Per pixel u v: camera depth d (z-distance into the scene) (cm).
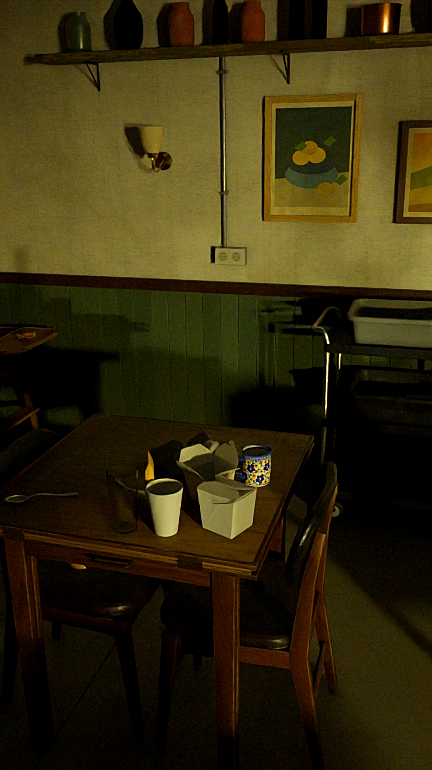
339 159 333.6
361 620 269.0
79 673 244.5
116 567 183.1
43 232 392.4
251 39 316.3
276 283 362.3
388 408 317.3
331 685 231.6
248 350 377.1
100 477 204.6
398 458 365.0
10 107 375.4
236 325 374.8
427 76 313.1
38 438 228.9
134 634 263.4
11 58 366.9
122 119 359.6
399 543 319.5
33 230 393.8
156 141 339.1
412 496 329.2
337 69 323.0
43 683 208.0
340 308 355.6
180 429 237.6
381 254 342.5
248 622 196.3
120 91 355.4
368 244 342.9
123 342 397.8
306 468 387.9
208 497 172.7
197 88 343.9
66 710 228.7
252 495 173.7
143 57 332.9
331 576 296.3
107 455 218.9
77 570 221.3
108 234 381.3
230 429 237.0
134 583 213.5
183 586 211.9
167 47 325.7
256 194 351.3
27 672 203.6
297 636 190.4
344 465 361.4
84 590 210.7
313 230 348.6
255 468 195.6
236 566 162.6
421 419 314.7
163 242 373.5
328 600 280.9
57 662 249.9
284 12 322.1
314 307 359.4
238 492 172.5
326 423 322.4
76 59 339.8
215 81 340.4
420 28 308.2
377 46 306.2
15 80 369.9
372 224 339.5
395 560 306.7
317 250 351.0
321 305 358.0
